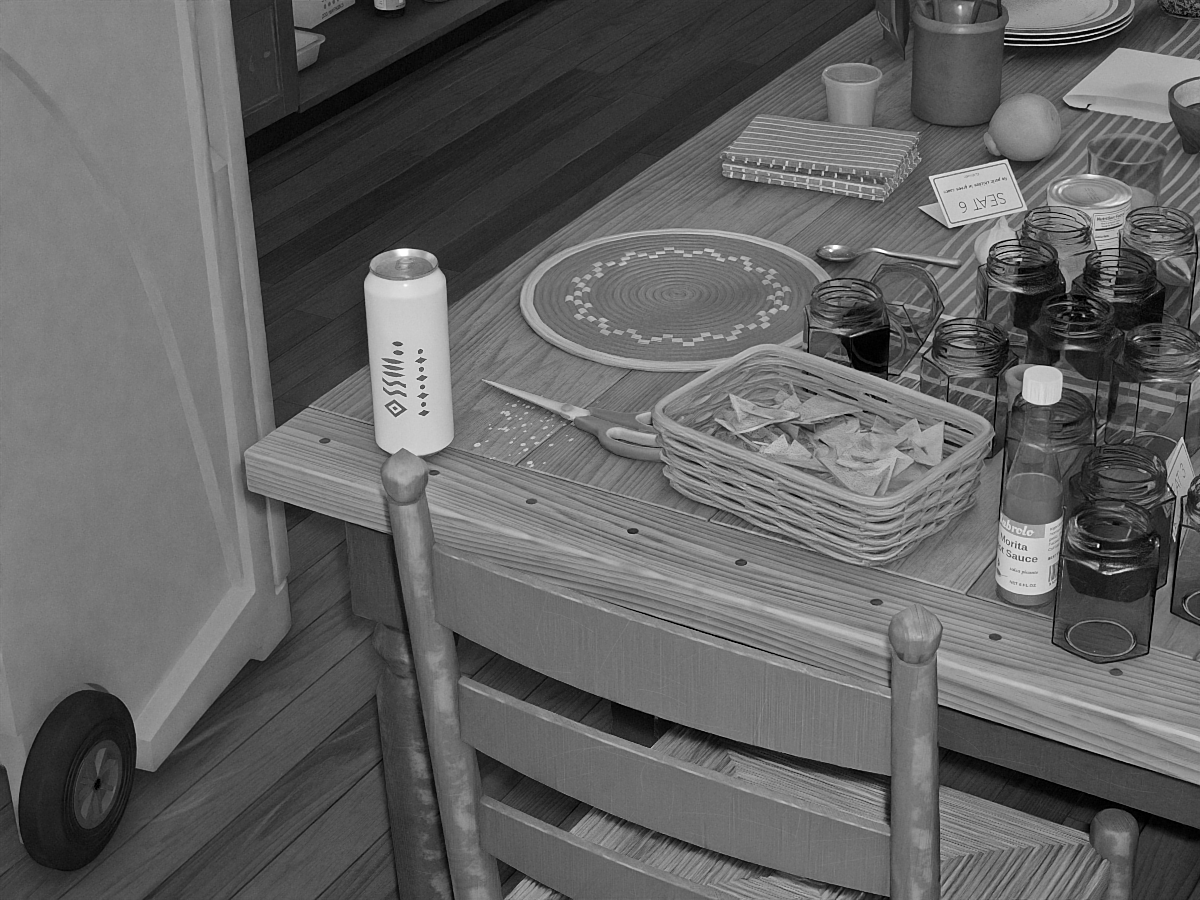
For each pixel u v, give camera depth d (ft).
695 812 5.485
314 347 12.536
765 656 5.121
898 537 5.979
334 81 14.956
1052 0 9.492
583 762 5.617
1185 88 8.300
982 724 6.062
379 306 6.311
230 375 9.301
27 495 8.267
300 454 6.574
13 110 7.817
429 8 16.103
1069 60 9.084
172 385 9.102
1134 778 5.893
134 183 8.488
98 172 8.296
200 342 9.130
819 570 6.020
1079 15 9.336
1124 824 6.597
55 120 8.048
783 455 6.184
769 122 8.327
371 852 8.953
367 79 15.547
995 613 5.840
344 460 6.541
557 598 5.343
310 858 8.929
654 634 5.223
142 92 8.441
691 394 6.405
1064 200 7.176
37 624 8.464
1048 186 7.247
